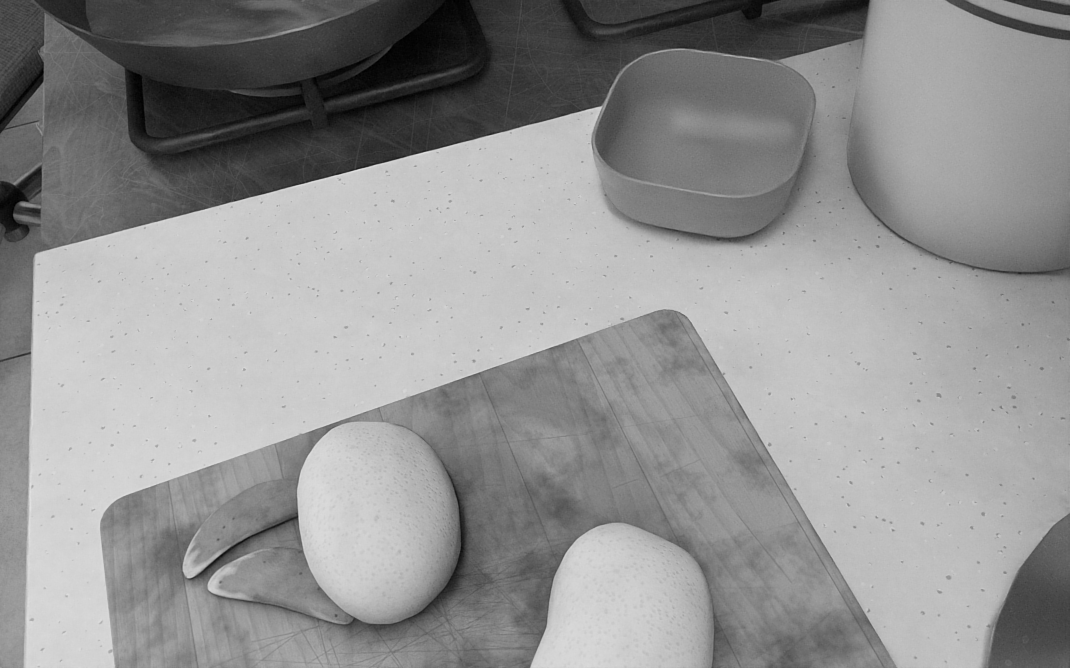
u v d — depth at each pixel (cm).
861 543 40.8
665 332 45.4
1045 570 38.3
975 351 45.8
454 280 50.9
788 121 53.0
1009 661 36.4
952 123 43.2
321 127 61.0
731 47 62.6
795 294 48.6
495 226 52.9
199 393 47.9
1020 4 37.7
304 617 38.7
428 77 60.7
